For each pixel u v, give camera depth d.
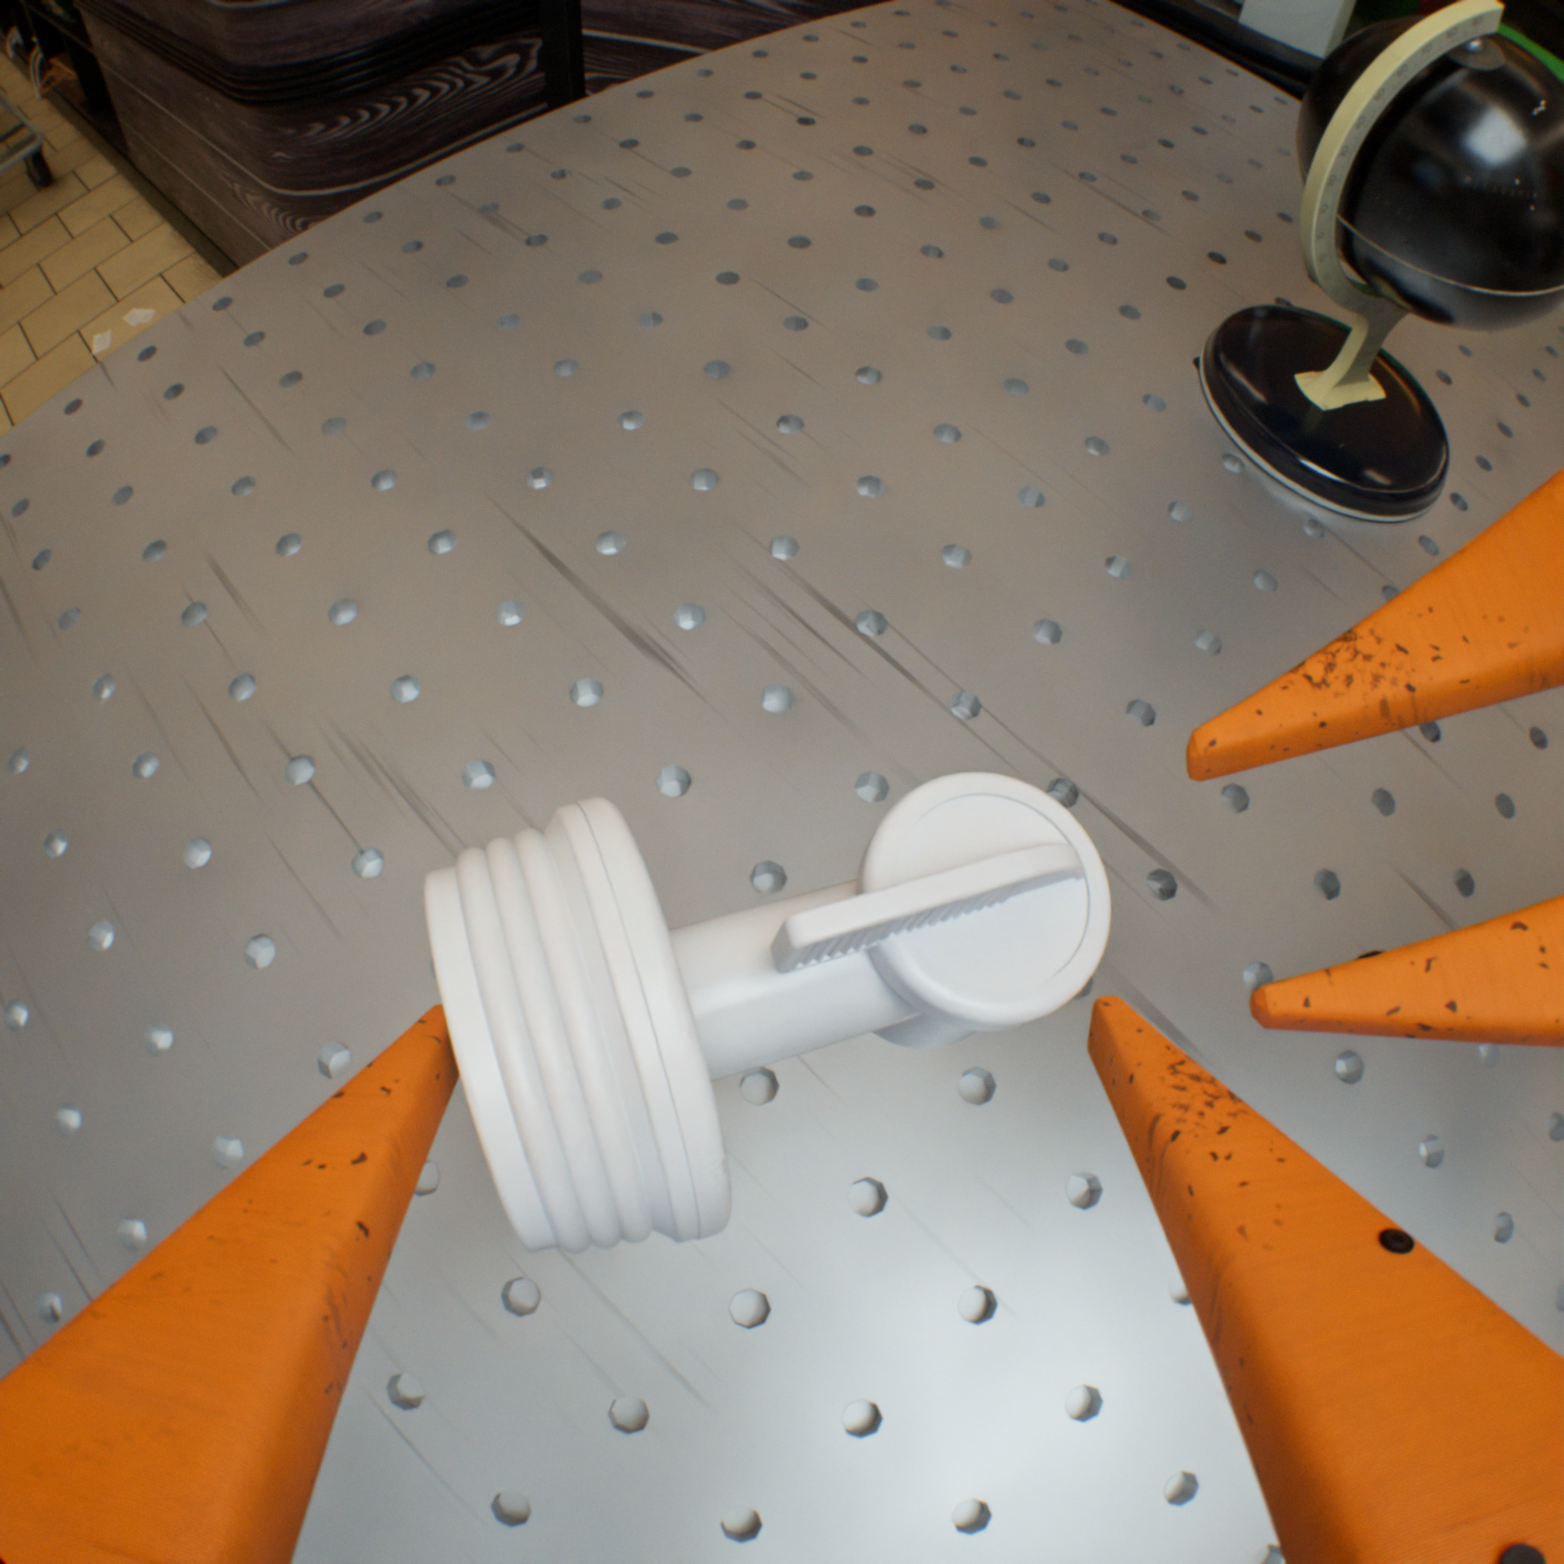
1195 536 0.452
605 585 0.421
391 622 0.409
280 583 0.415
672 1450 0.283
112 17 1.264
